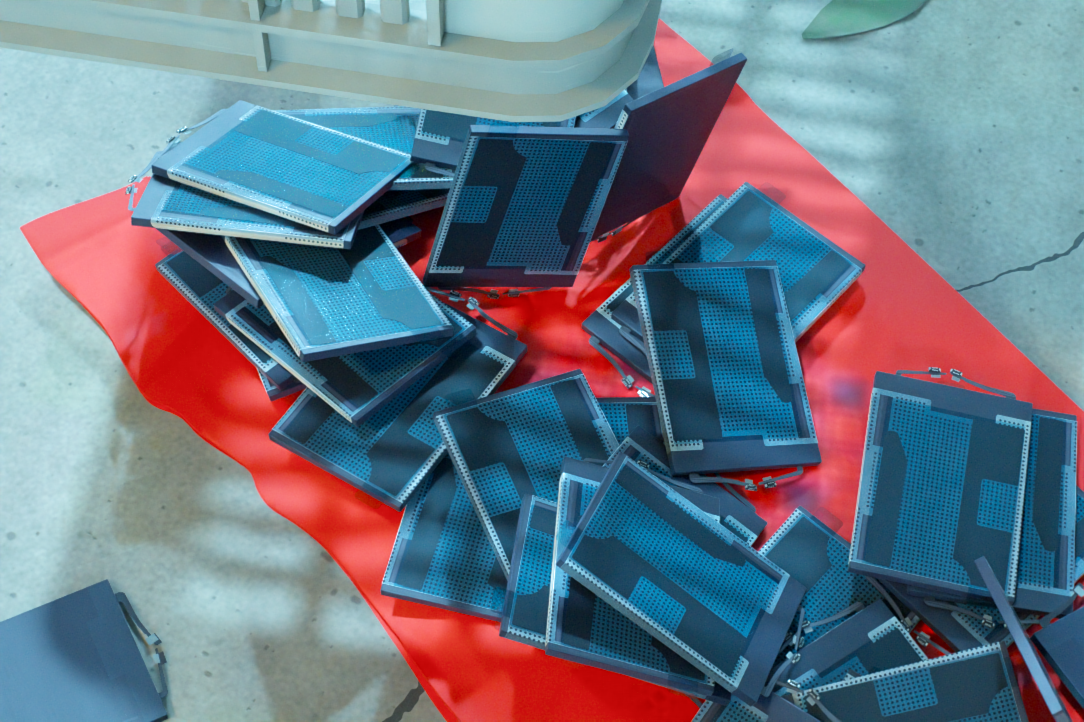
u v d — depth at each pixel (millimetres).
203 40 619
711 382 940
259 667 908
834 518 934
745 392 944
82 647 907
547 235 951
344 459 923
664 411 929
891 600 908
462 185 918
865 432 953
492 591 900
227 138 986
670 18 1081
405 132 1002
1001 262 1011
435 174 974
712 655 862
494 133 899
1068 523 925
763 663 872
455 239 941
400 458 921
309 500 942
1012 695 856
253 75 620
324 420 933
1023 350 988
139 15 615
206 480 952
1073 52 1073
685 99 935
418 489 923
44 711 893
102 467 954
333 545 931
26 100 1053
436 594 898
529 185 926
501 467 916
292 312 915
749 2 1087
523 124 987
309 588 926
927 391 944
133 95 1055
